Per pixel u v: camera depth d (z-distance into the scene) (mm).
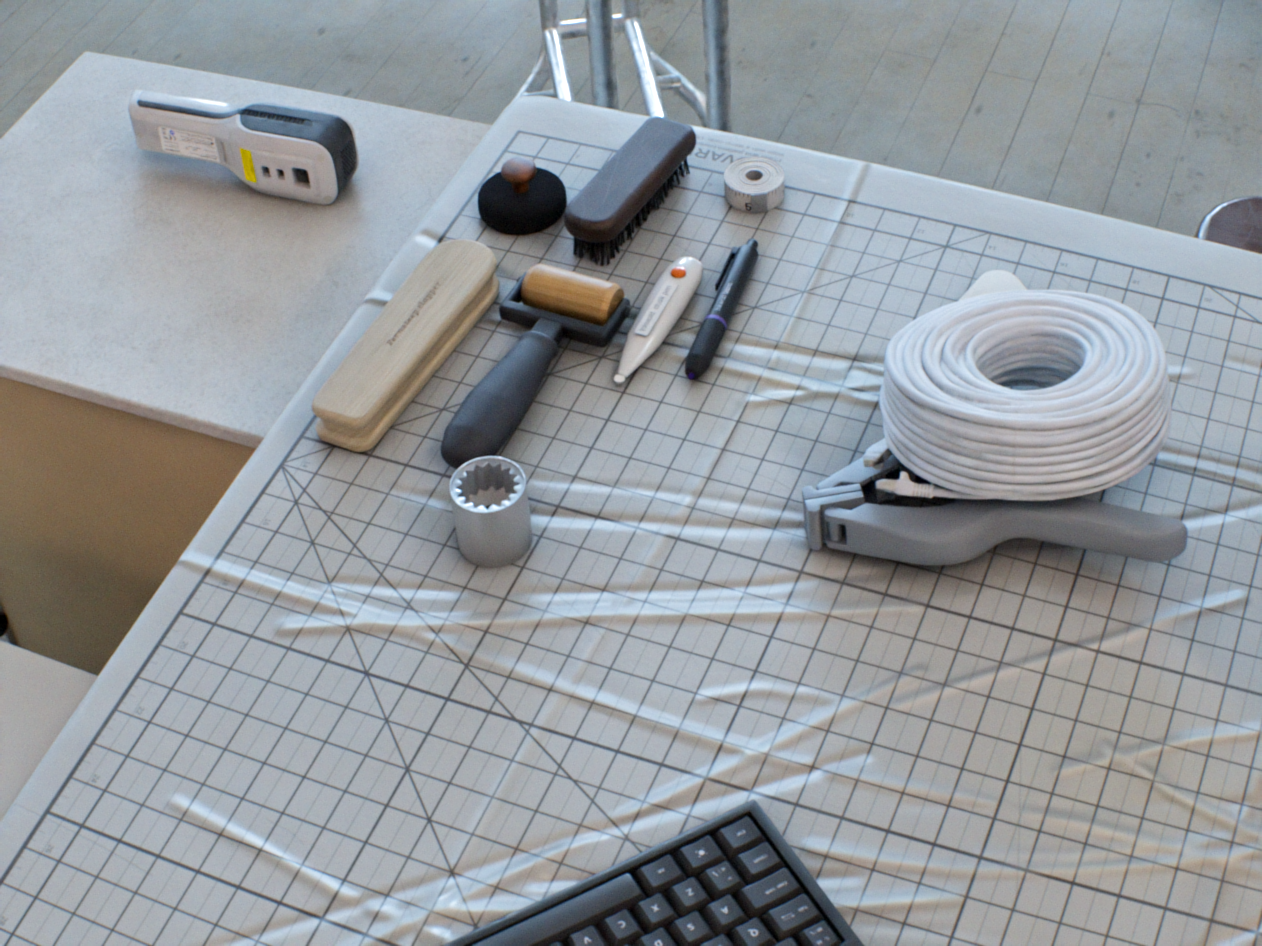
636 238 1382
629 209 1351
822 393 1268
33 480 1697
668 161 1382
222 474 1574
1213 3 3220
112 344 1569
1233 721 1074
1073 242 1356
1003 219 1377
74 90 1821
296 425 1276
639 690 1116
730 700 1108
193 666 1145
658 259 1366
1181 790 1045
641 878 1020
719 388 1277
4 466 1702
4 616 1607
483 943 995
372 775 1086
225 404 1513
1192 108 3016
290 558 1198
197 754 1101
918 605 1146
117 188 1710
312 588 1181
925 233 1370
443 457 1228
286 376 1530
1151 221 2831
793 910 994
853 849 1036
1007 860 1024
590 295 1300
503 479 1183
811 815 1052
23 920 1029
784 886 1005
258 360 1544
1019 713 1089
